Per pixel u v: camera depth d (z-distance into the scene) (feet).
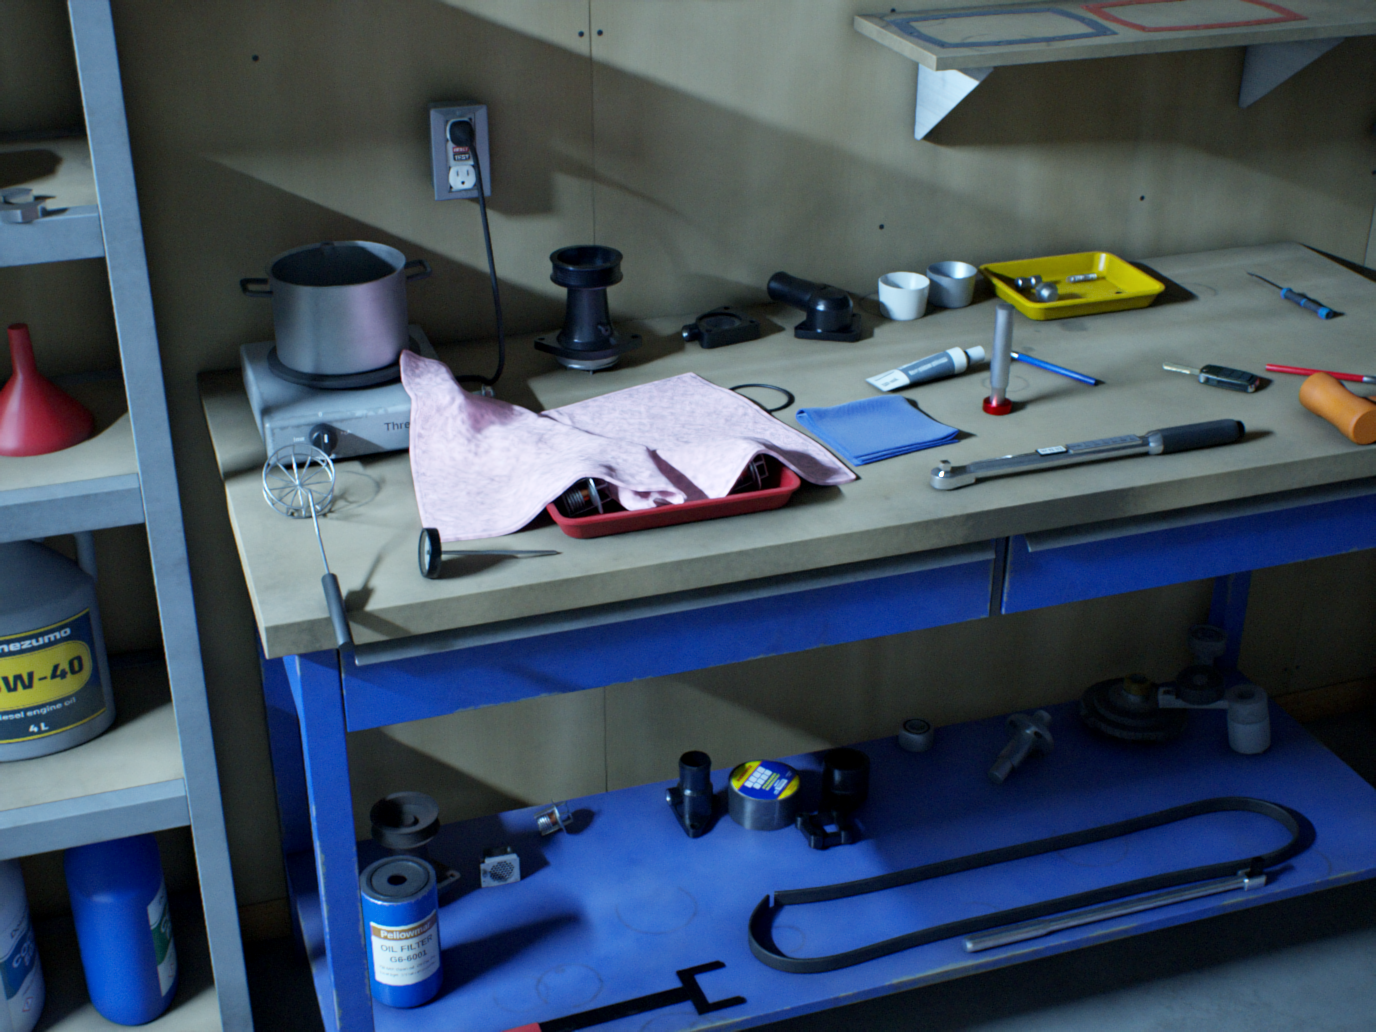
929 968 7.677
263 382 6.863
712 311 7.894
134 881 7.490
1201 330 7.897
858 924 7.927
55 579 6.998
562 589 5.967
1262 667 10.206
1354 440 6.826
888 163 8.086
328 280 7.096
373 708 6.049
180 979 7.999
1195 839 8.462
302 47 7.055
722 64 7.636
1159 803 8.709
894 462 6.721
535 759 8.878
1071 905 7.993
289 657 6.160
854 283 8.296
